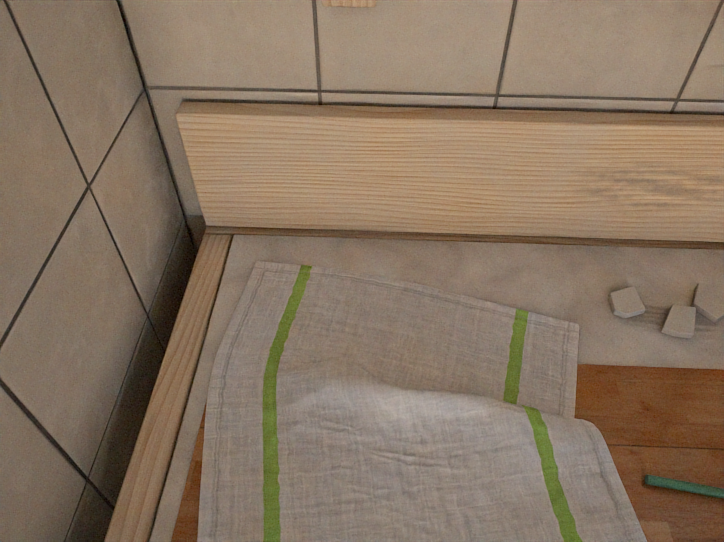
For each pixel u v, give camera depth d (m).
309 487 0.402
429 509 0.392
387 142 0.498
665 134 0.479
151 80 0.495
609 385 0.458
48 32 0.354
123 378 0.477
